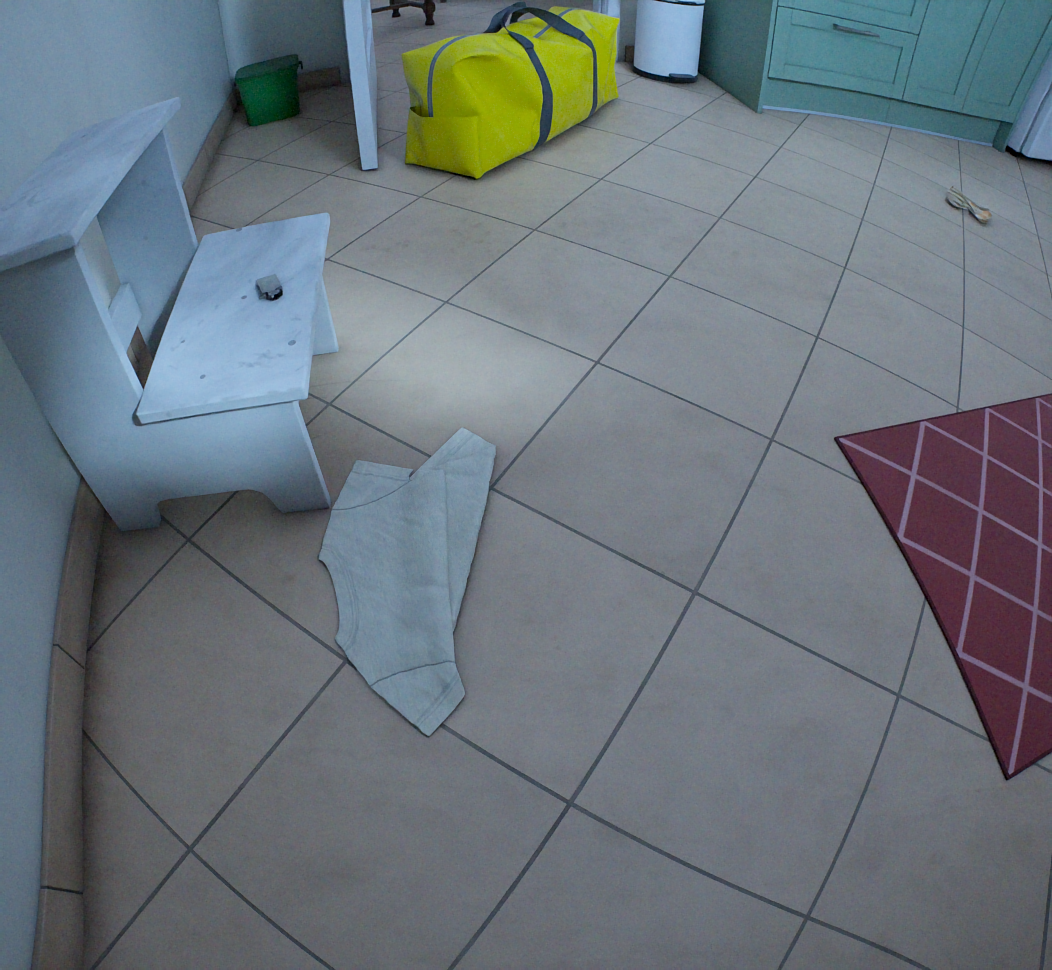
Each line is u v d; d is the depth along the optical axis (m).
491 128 1.437
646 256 1.292
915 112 1.993
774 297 1.216
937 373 1.094
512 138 1.512
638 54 2.060
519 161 1.578
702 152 1.651
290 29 1.875
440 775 0.684
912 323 1.189
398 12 2.918
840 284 1.259
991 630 0.755
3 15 0.592
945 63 1.759
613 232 1.350
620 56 2.227
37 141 0.696
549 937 0.568
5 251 0.486
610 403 1.030
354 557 0.852
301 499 0.885
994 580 0.805
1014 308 1.270
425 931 0.572
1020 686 0.696
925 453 0.960
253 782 0.669
